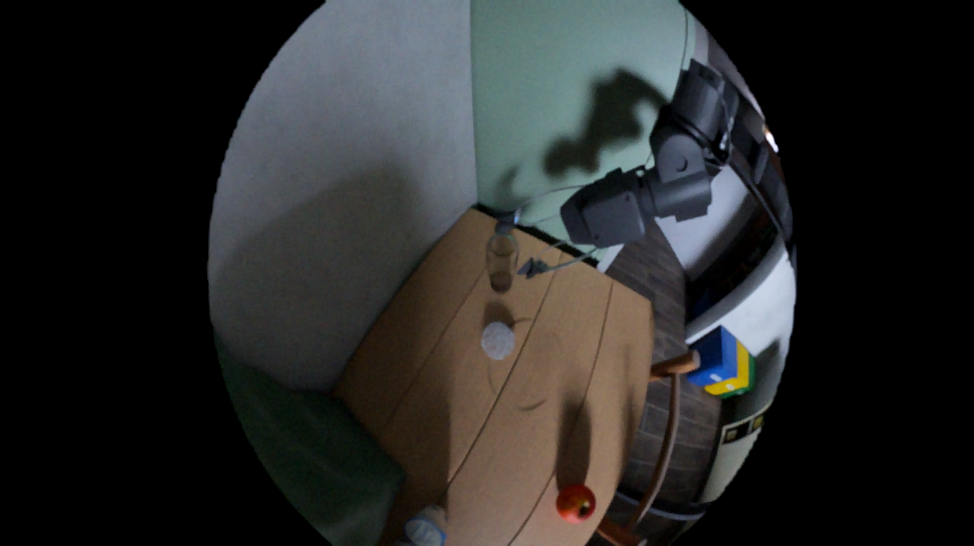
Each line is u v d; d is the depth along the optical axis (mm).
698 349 876
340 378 274
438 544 105
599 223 151
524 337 350
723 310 704
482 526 165
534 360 328
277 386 111
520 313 376
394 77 178
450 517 170
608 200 135
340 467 119
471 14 192
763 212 672
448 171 400
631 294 404
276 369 133
